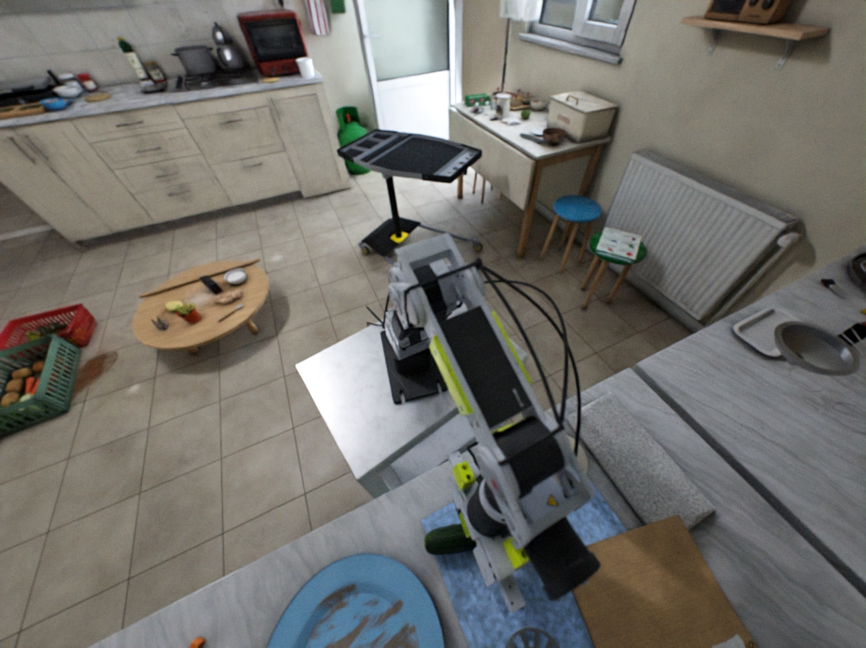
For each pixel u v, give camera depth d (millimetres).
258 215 2836
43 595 1166
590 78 1908
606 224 2033
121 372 1789
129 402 1666
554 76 2134
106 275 2342
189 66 2281
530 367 1750
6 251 2566
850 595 447
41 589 1177
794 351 536
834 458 565
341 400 695
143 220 2547
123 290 2232
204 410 1627
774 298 819
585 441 588
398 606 443
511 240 2511
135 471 1441
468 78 3402
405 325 460
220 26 2268
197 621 445
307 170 2825
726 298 1662
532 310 2024
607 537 494
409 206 2879
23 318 1872
